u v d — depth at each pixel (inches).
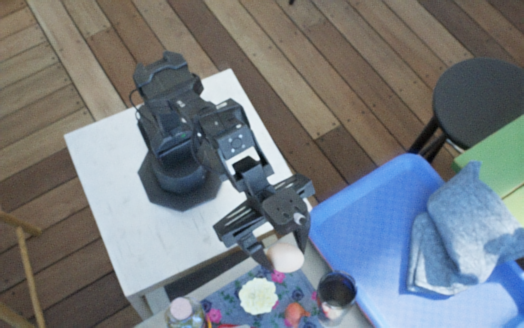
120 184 56.75
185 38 105.54
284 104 99.27
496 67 65.83
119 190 56.44
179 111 37.50
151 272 52.50
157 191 56.00
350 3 109.61
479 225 46.69
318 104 98.63
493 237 46.22
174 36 105.77
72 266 84.95
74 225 88.06
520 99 63.81
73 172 92.41
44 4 109.67
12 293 82.91
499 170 50.04
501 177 49.71
